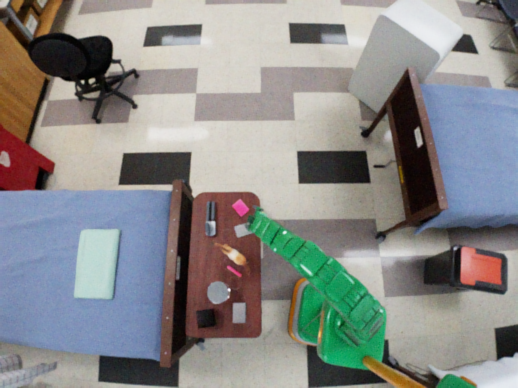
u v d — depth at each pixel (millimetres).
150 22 2983
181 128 2565
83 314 1451
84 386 1914
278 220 2303
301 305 1875
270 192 2377
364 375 1949
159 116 2605
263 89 2693
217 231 1550
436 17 1855
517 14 2529
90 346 1402
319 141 2522
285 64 2785
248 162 2461
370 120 2589
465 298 2103
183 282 1590
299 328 1826
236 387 1932
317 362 1982
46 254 1536
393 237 2258
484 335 2010
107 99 2670
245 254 1512
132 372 1955
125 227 1600
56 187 2394
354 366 1257
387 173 2428
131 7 3068
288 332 2002
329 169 2440
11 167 1945
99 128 2571
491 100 1798
